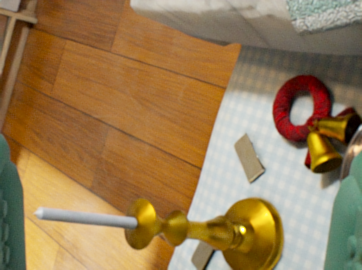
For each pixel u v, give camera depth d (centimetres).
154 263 171.8
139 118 187.7
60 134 220.7
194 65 172.9
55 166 219.6
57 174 217.7
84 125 209.9
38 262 217.5
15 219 11.1
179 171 170.3
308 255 69.7
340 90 70.2
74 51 222.9
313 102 70.6
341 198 10.7
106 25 209.9
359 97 68.2
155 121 181.7
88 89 211.7
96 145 202.6
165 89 180.7
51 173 220.9
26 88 245.9
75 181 208.4
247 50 82.8
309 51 65.3
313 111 70.4
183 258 84.4
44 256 215.2
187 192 166.5
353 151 65.1
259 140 78.0
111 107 199.7
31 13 248.8
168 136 176.2
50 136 225.7
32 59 246.1
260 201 74.9
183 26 80.6
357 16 52.3
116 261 184.6
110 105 200.3
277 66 77.9
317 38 62.4
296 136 71.7
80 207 203.6
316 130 70.1
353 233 10.5
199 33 80.1
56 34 234.9
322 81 72.2
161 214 173.0
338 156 66.4
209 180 83.8
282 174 74.3
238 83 82.8
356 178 10.6
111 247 187.6
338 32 59.4
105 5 212.5
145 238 65.3
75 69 220.3
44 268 213.9
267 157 76.5
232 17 69.6
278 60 78.0
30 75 245.1
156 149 179.3
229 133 81.9
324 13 54.4
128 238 67.5
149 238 65.0
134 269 177.8
